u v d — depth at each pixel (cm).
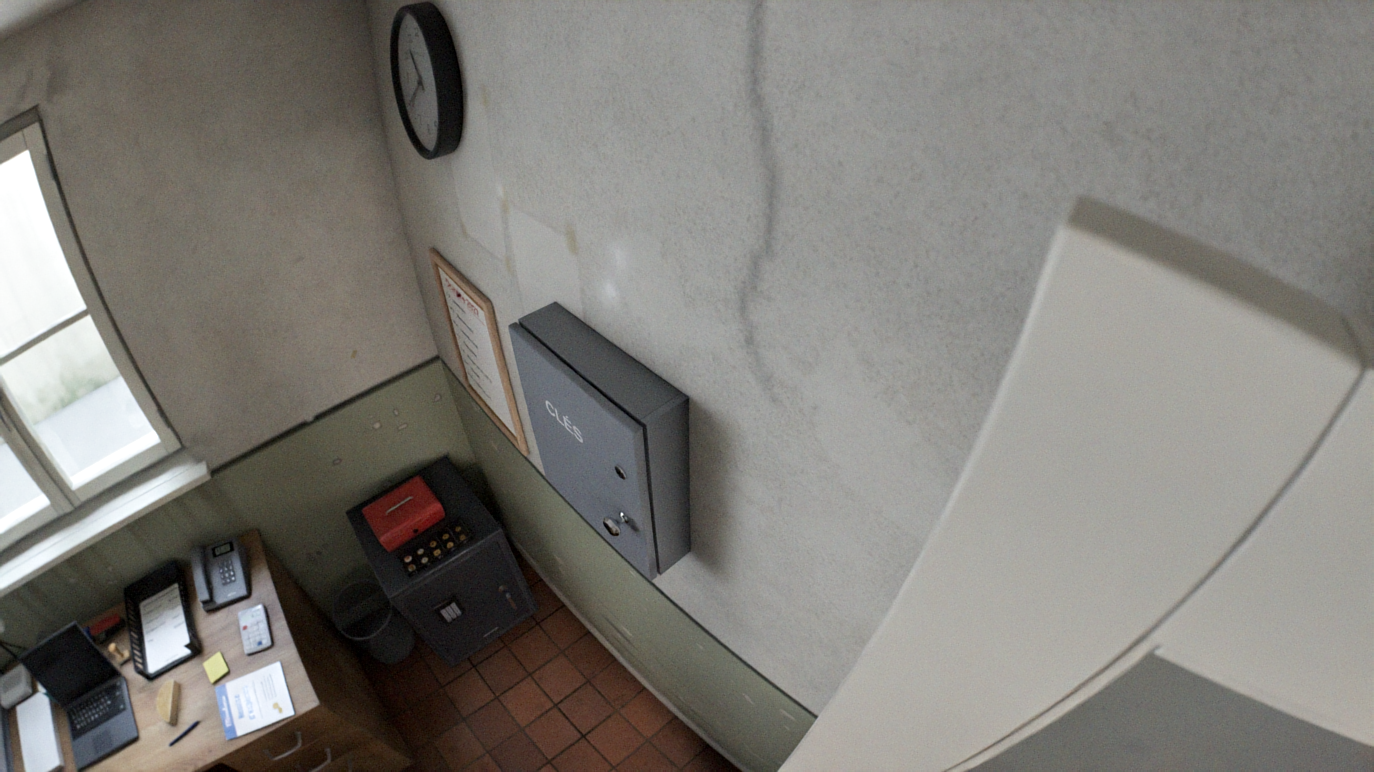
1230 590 12.0
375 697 142.9
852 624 63.7
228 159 100.0
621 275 69.2
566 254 77.6
